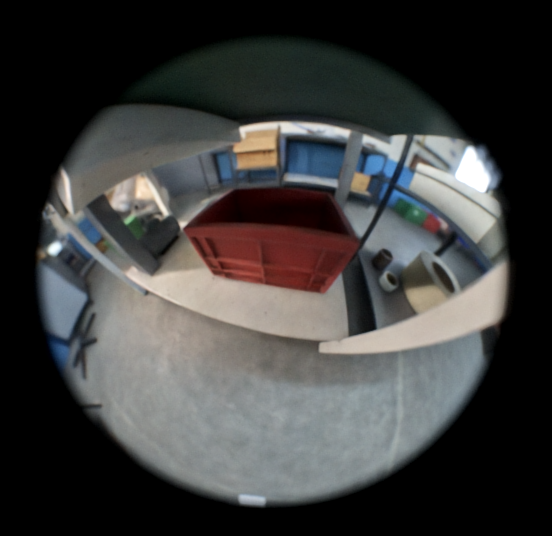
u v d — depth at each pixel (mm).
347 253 206
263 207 444
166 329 460
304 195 372
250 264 299
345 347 234
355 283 616
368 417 193
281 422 243
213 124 164
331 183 1322
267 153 1193
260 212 465
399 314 363
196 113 107
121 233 235
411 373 250
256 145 1078
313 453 135
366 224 1056
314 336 280
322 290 341
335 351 276
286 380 355
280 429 223
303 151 1387
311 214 426
